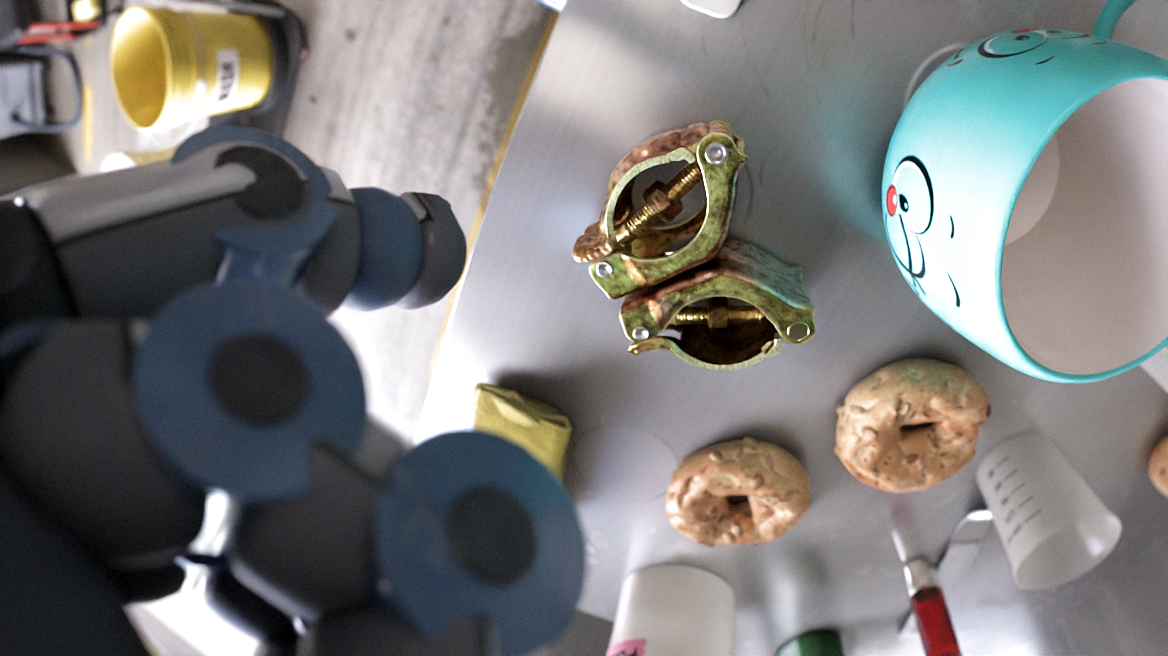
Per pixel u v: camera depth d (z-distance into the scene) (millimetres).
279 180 62
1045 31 122
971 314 128
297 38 1085
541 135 236
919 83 195
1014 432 244
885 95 200
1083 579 281
